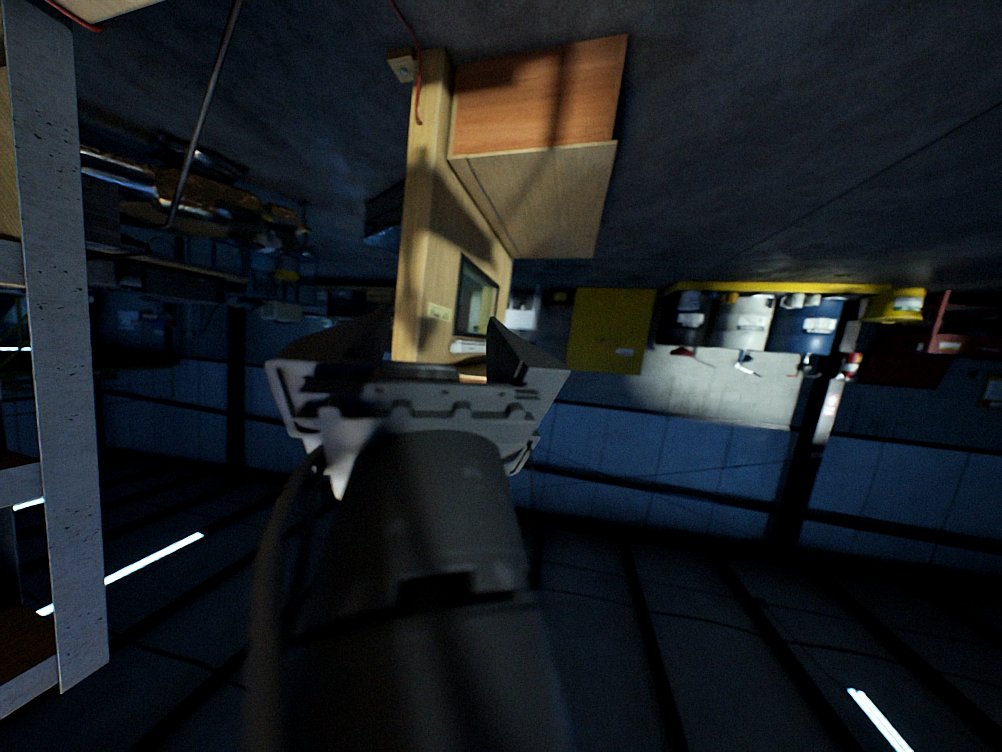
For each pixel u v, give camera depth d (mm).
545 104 871
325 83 1035
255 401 6647
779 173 1339
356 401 87
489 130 920
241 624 3258
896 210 1570
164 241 3275
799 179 1371
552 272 3369
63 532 312
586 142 854
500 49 871
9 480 277
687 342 3593
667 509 4587
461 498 74
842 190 1430
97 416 7839
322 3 784
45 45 259
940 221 1648
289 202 2028
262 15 825
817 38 780
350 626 58
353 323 120
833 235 1917
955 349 2947
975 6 688
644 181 1477
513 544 72
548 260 2922
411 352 1001
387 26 830
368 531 65
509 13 775
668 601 3581
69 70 273
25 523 5068
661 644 3072
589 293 3985
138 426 7806
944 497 3732
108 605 3479
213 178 1585
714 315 4045
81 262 296
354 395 85
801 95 947
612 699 2578
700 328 3574
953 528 3753
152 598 3585
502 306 1998
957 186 1337
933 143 1101
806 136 1113
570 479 4953
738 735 2335
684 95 978
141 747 2169
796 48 808
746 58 844
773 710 2503
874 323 3617
